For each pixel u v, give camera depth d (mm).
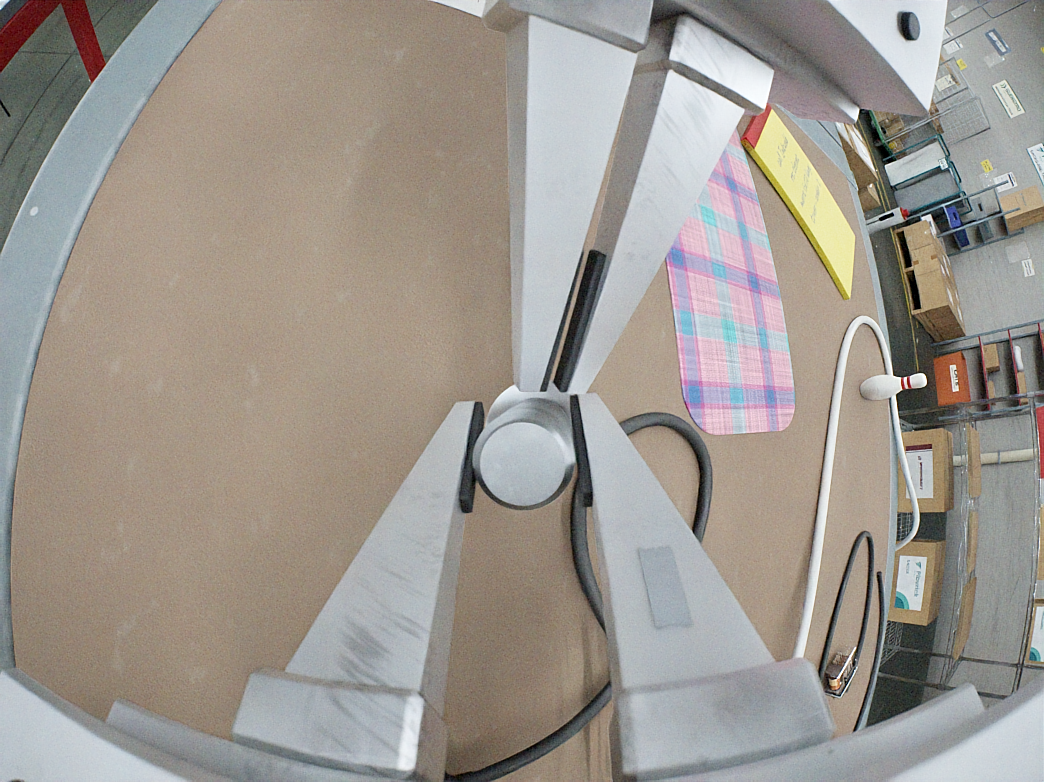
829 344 342
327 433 155
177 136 138
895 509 395
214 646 122
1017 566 2469
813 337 327
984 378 3213
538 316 85
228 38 150
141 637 110
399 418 168
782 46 61
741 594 242
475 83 209
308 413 153
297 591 140
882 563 363
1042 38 1845
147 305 129
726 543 240
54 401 108
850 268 387
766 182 337
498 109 213
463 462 88
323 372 157
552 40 56
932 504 1668
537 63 58
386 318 171
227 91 149
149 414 126
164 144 135
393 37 191
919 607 1569
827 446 309
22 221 104
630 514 70
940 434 1691
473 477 87
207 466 133
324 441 154
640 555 62
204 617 123
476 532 174
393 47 190
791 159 363
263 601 134
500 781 158
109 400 119
